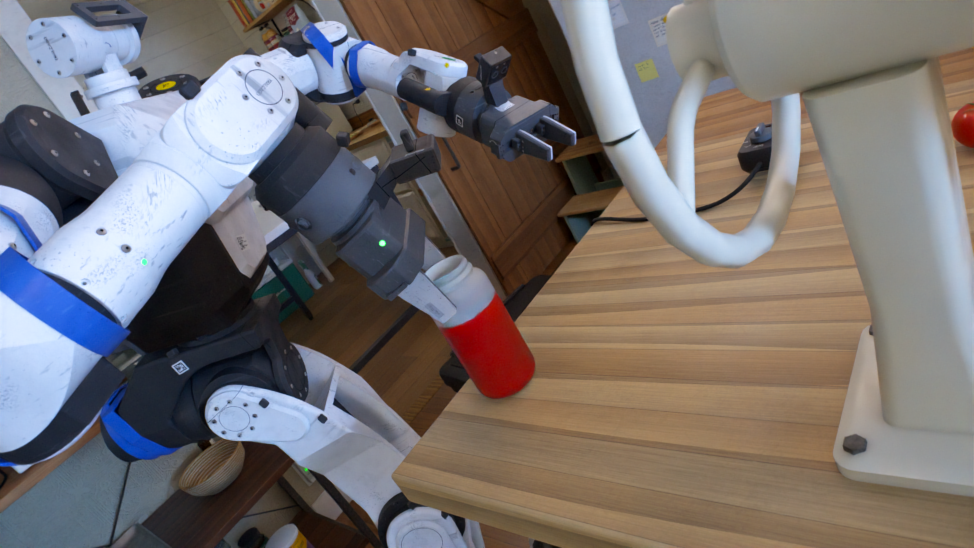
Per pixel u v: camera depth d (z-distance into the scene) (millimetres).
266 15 4193
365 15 2384
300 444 875
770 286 598
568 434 556
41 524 1548
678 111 309
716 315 601
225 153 443
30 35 675
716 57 329
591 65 253
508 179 2904
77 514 1607
